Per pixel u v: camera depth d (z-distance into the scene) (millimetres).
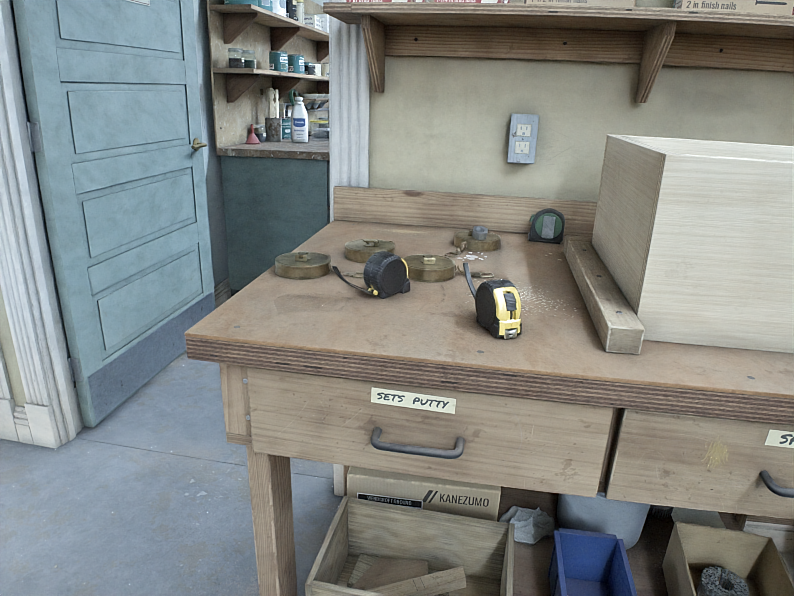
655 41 1077
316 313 810
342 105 1336
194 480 1762
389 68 1303
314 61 4293
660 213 693
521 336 752
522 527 1291
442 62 1278
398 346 712
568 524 1282
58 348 1850
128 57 2000
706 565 1170
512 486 731
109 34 1887
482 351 704
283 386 742
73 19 1712
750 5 971
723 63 1155
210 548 1496
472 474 736
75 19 1720
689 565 1181
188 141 2484
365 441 748
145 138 2159
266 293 883
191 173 2537
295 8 3358
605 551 1126
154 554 1465
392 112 1336
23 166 1622
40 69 1603
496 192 1355
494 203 1316
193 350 739
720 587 1073
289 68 3542
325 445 762
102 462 1825
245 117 3196
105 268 1993
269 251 3070
